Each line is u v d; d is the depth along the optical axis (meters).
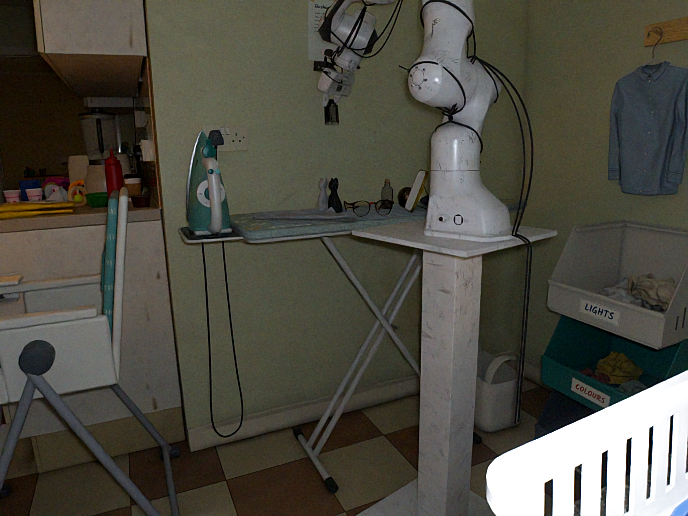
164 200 1.547
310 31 1.639
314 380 1.910
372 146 1.823
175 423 1.777
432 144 1.062
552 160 1.990
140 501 1.179
